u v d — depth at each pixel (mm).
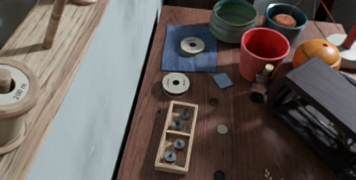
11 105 100
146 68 680
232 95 641
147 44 740
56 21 151
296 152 557
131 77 582
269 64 570
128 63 541
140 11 602
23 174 128
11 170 126
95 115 381
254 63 608
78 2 200
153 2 766
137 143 548
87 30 193
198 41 734
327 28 828
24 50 160
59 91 159
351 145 519
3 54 153
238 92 648
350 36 684
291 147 563
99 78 380
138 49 624
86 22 196
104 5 215
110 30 406
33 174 236
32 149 136
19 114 101
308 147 560
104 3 216
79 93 317
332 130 569
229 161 536
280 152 555
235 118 600
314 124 577
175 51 722
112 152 497
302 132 565
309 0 1552
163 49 724
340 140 537
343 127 460
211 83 661
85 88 334
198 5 990
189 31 780
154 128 572
